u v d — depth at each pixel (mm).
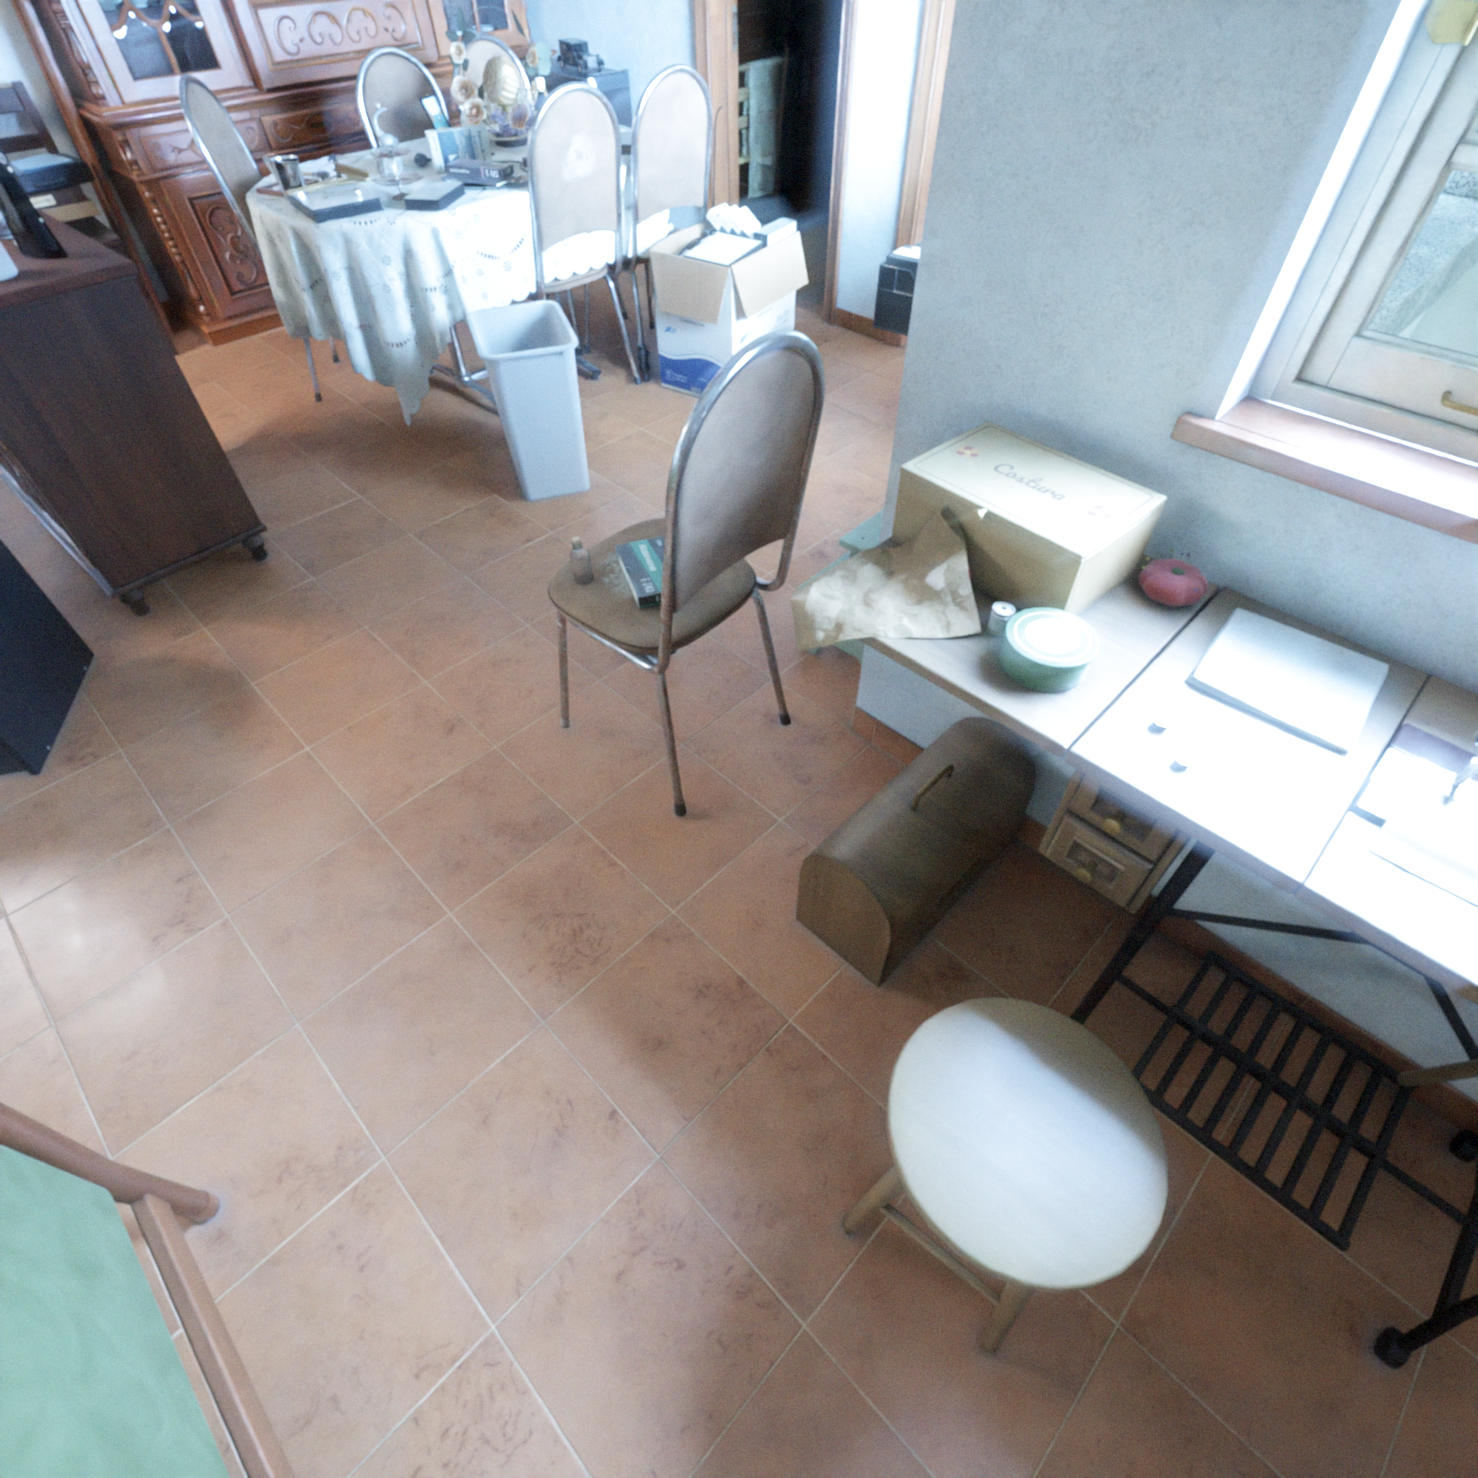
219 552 2575
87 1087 1452
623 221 2972
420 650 2244
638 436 3056
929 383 1340
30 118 3181
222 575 2491
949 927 1646
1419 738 939
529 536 2614
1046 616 1034
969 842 1503
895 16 2865
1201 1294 1223
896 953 1513
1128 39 916
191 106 2637
